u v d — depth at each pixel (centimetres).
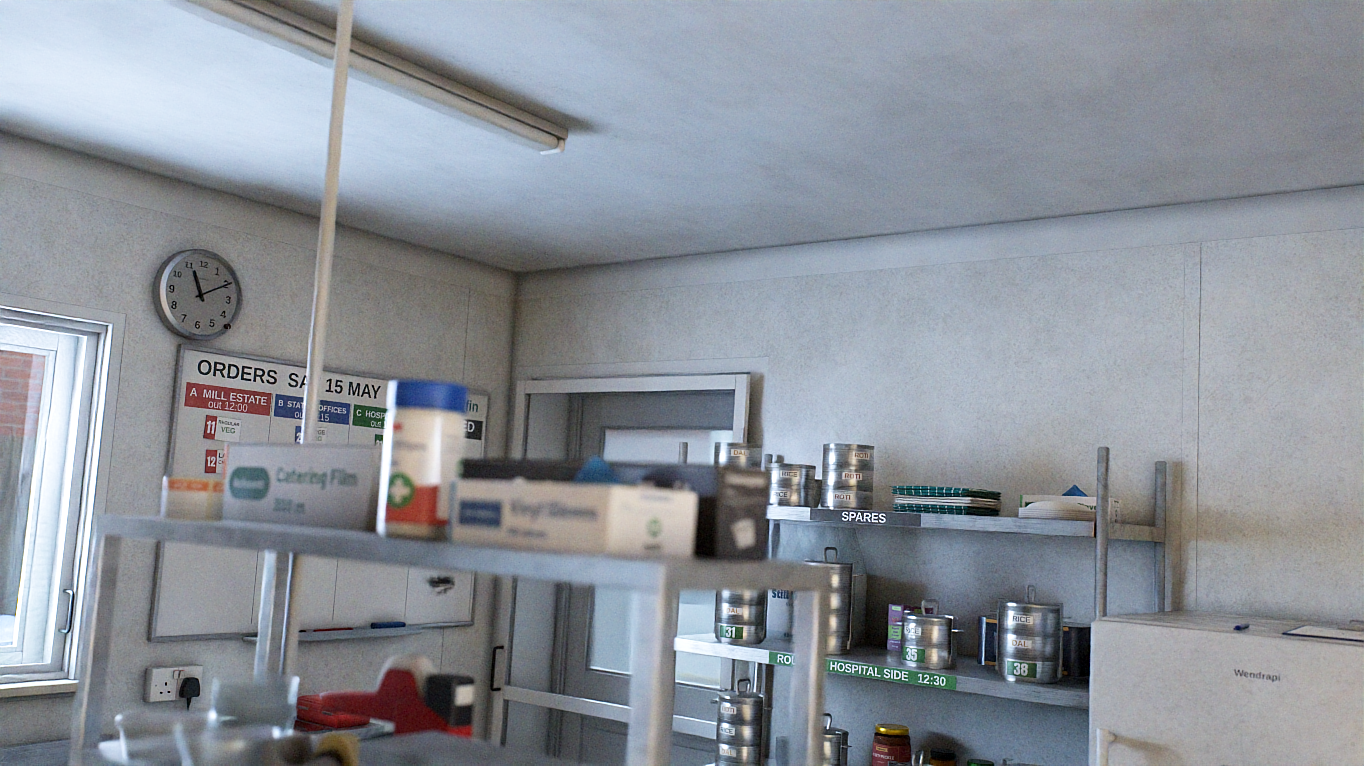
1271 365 286.0
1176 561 293.5
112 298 320.7
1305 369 281.6
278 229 361.2
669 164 293.1
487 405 426.0
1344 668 211.7
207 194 343.1
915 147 269.4
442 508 126.9
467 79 242.8
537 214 350.6
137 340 325.9
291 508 154.9
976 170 283.9
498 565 112.7
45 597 322.9
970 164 279.6
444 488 127.1
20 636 306.5
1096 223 314.9
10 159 301.2
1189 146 258.8
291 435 362.2
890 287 348.6
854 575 305.5
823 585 122.3
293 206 358.5
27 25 228.8
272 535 133.9
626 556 107.7
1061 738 305.1
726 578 108.7
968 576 324.5
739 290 380.4
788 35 211.7
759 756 315.2
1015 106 240.3
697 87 239.7
